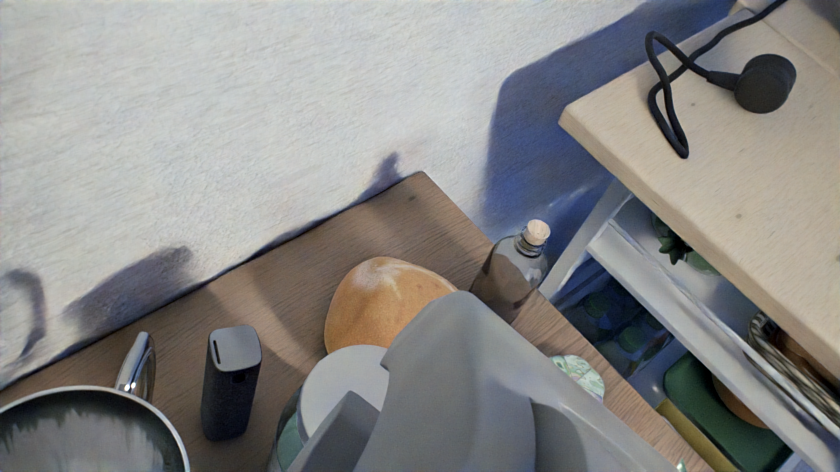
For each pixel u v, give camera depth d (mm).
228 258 553
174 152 427
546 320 604
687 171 591
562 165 950
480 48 580
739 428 1333
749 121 643
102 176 403
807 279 557
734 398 1276
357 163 580
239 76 417
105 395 339
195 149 437
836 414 901
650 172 581
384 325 503
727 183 594
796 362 946
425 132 621
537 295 616
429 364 153
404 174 652
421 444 131
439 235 626
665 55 667
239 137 457
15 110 338
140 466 383
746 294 557
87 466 393
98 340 511
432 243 619
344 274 583
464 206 815
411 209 634
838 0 779
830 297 552
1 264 403
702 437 1255
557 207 1084
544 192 984
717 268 565
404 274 525
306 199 567
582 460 117
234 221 522
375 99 530
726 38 701
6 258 402
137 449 369
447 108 616
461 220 640
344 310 517
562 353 591
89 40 337
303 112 482
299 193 554
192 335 526
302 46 435
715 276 1040
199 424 494
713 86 658
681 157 596
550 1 603
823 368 923
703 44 688
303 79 457
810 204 602
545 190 980
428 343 163
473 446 118
